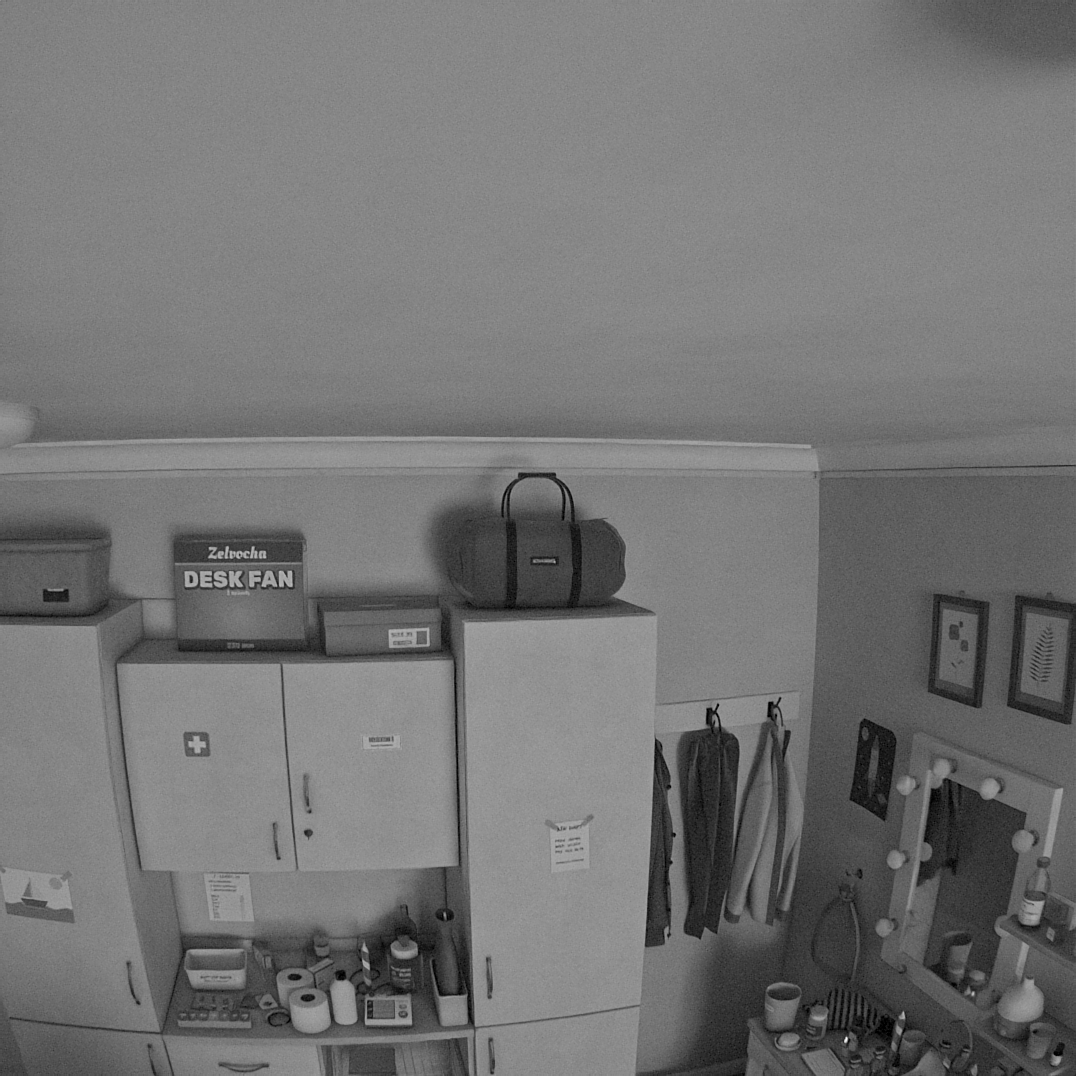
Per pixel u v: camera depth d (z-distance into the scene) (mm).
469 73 286
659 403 1529
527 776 2141
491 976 2109
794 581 2873
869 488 2577
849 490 2693
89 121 290
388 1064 2420
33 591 1953
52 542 2063
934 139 316
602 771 2185
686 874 2835
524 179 406
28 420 1296
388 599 2549
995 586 1991
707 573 2797
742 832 2812
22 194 358
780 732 2792
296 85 287
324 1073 2065
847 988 2509
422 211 455
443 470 2579
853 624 2668
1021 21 206
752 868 2752
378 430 2200
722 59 269
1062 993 1551
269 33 244
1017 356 841
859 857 2545
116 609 2152
